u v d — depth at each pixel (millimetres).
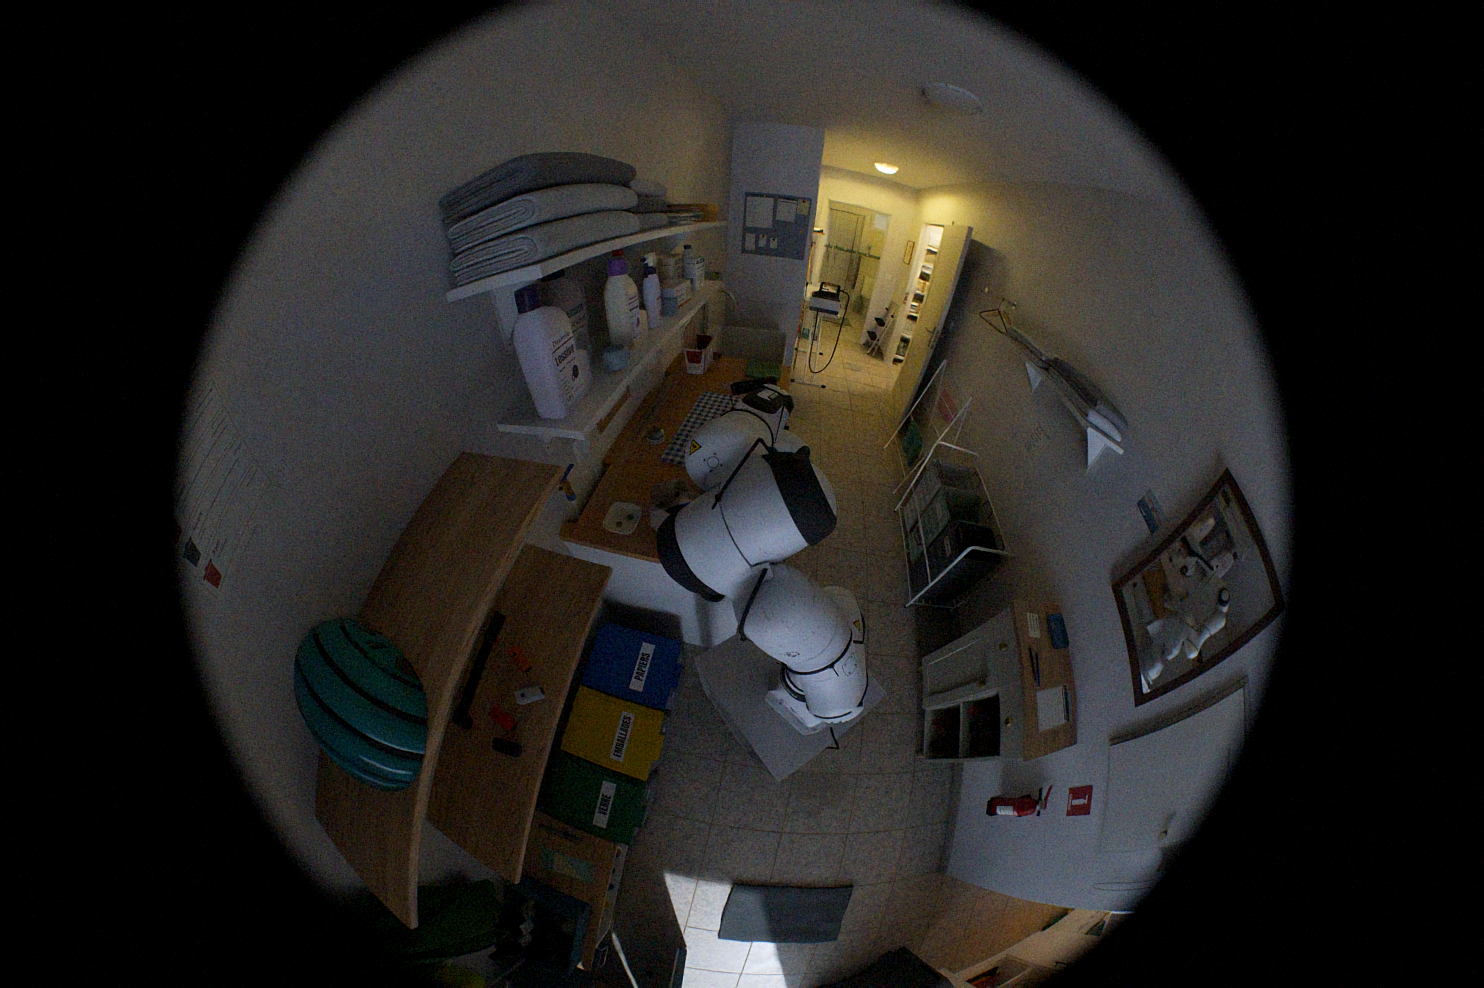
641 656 1136
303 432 149
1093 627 655
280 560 120
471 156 190
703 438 383
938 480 1668
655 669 1110
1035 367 873
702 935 606
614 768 867
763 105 859
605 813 748
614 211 436
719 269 2071
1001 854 502
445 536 382
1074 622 766
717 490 356
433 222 223
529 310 414
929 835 915
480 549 376
